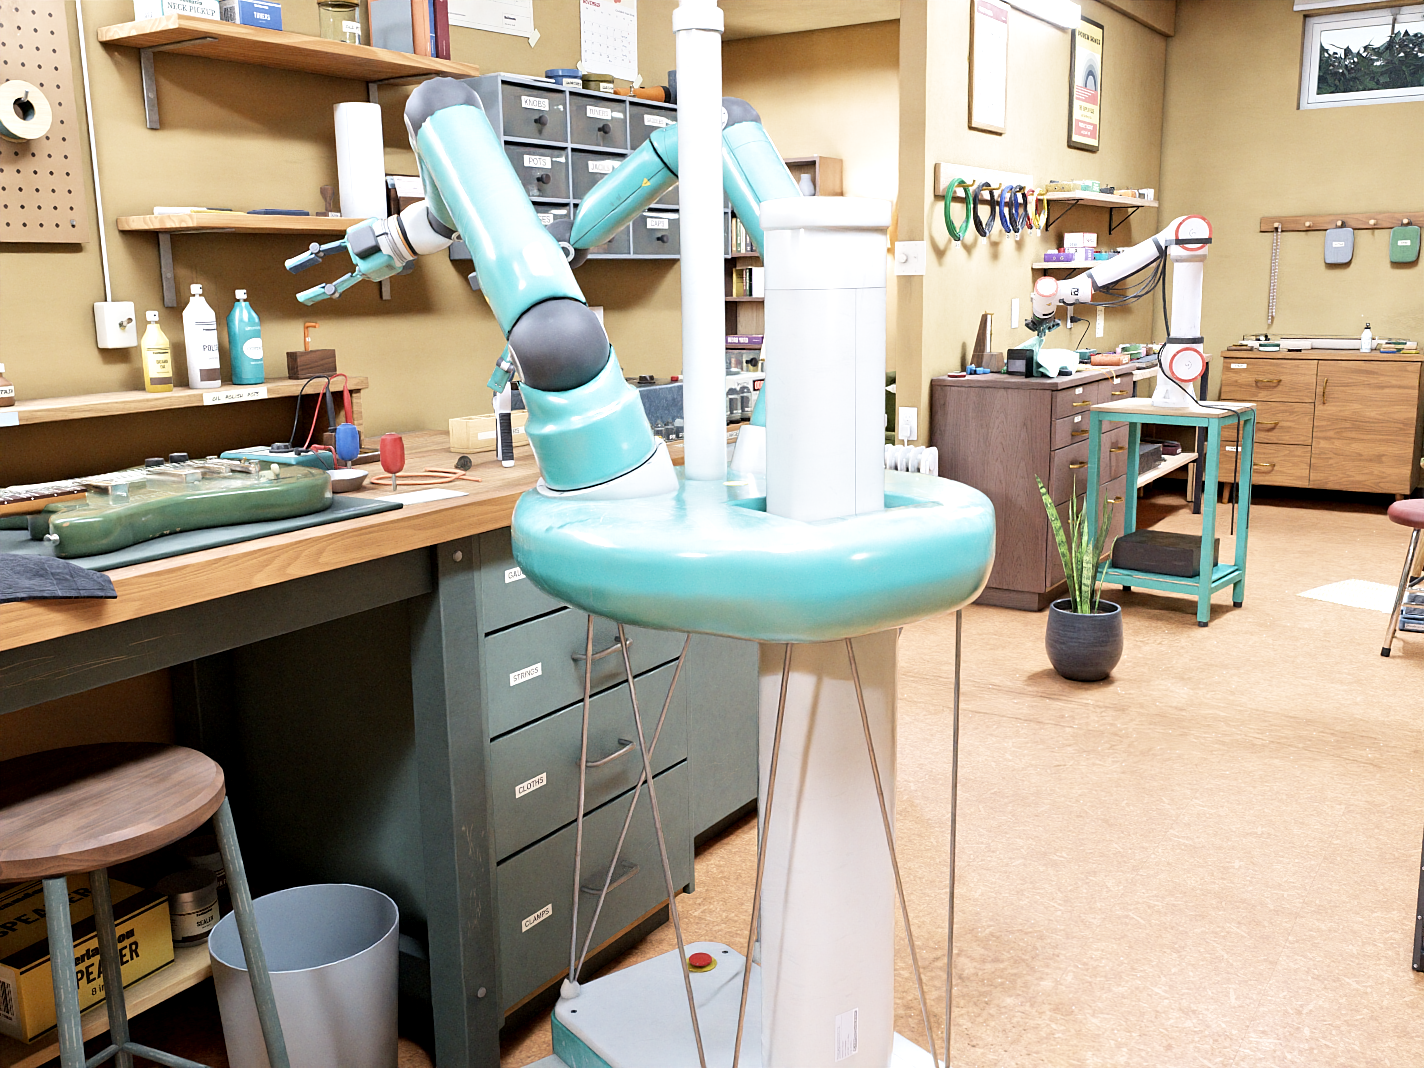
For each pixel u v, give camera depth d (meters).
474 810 1.911
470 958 1.934
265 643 2.154
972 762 3.264
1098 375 4.831
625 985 1.848
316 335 2.410
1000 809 2.978
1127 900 2.541
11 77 1.885
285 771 2.185
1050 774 3.179
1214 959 2.320
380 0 2.364
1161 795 3.042
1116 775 3.166
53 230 1.957
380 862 2.092
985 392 4.627
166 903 1.926
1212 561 4.414
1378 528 6.055
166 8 1.949
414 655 1.862
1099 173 6.108
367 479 2.005
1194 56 6.765
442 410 2.698
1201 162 6.835
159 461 1.776
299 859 2.206
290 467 1.774
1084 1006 2.179
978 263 4.997
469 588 1.858
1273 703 3.667
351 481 1.878
